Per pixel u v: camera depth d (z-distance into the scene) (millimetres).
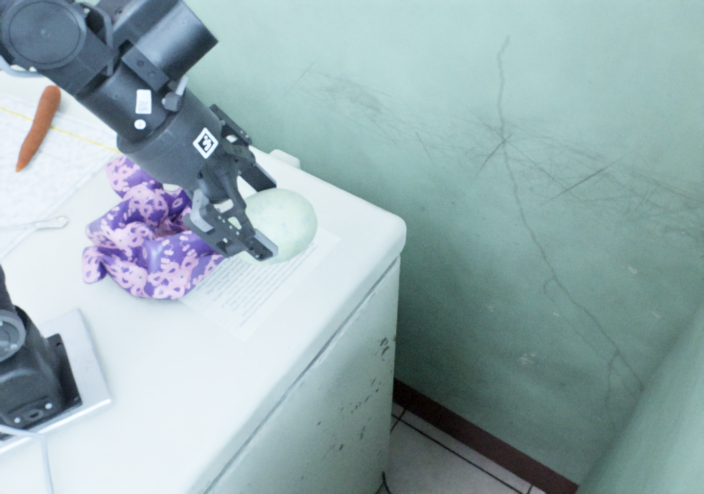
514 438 1365
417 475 1475
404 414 1571
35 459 622
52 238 803
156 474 611
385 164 1028
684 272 830
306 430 830
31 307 736
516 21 735
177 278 731
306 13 913
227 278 760
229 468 683
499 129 850
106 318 726
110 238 734
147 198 760
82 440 634
